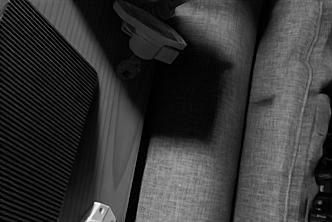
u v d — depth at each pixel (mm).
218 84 421
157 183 405
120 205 371
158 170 408
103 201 347
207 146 407
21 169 244
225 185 435
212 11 434
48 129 267
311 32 484
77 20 301
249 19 475
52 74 275
